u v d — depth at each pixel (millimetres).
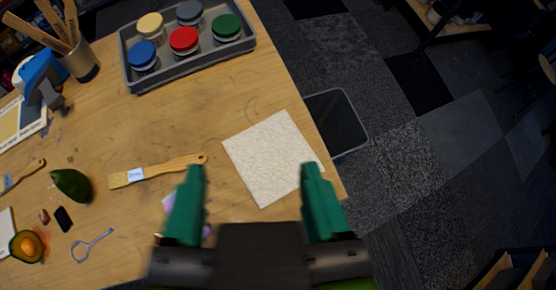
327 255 101
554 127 1675
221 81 537
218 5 598
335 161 1335
